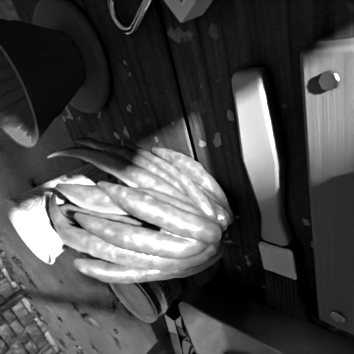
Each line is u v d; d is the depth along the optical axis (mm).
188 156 285
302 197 228
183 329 443
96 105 321
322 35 169
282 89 198
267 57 194
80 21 275
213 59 219
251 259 300
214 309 316
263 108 199
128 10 247
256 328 287
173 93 259
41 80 254
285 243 244
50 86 264
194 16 201
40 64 255
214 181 270
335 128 170
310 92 169
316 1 164
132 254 235
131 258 235
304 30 174
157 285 382
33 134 301
